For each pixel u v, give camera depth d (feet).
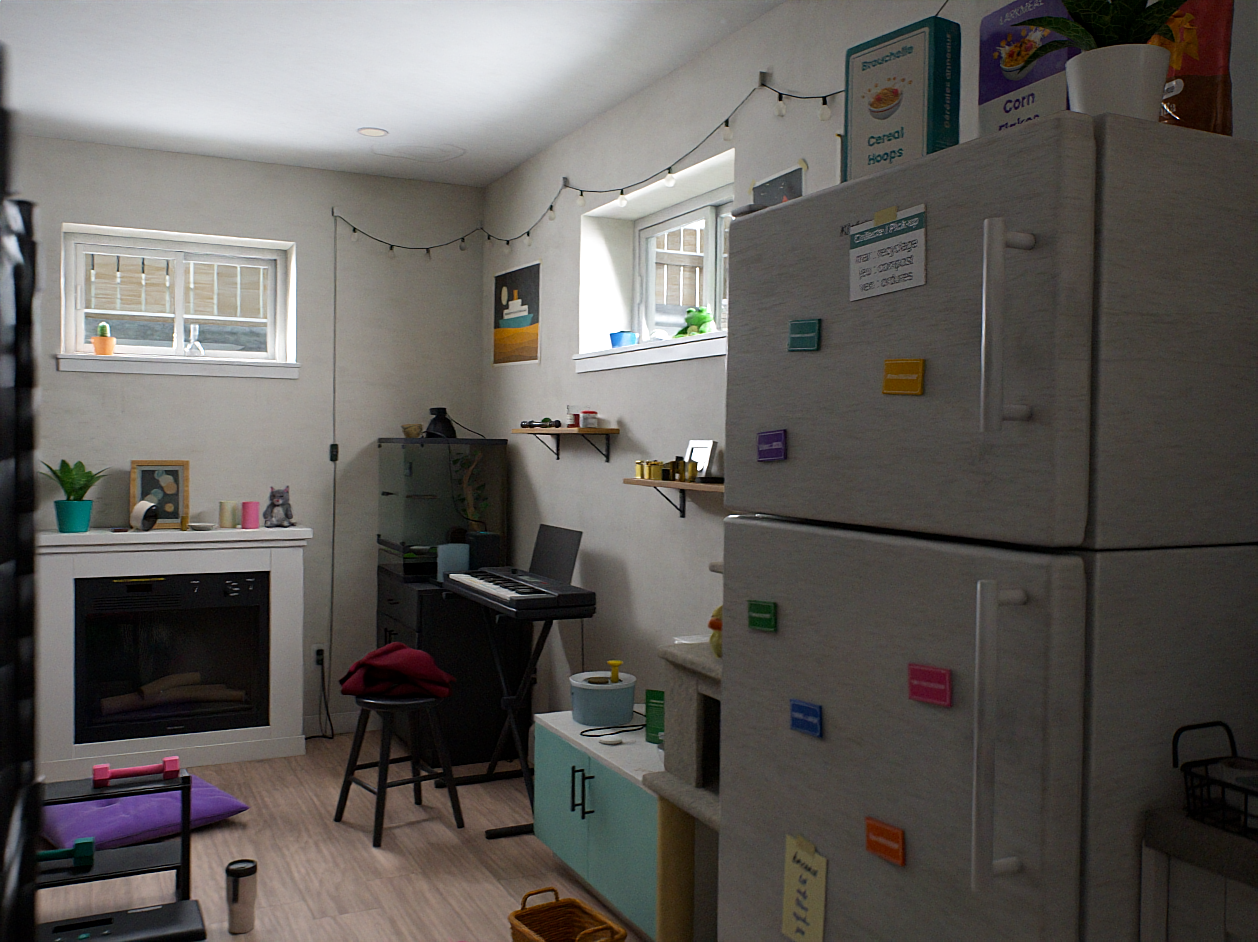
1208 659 4.331
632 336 13.366
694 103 11.264
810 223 5.280
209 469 15.564
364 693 12.401
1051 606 3.981
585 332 13.887
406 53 11.252
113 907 10.276
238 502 15.744
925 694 4.542
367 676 12.701
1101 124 4.031
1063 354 3.955
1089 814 4.086
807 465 5.304
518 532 15.812
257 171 15.729
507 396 16.215
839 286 5.078
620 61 11.414
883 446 4.801
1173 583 4.232
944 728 4.463
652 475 11.131
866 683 4.906
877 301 4.836
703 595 11.110
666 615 11.813
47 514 14.705
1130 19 4.440
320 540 16.255
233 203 15.602
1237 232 4.334
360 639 16.550
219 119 13.668
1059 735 3.994
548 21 10.349
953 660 4.417
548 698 14.802
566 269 14.239
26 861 2.971
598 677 11.391
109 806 11.861
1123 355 4.081
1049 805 3.996
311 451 16.163
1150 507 4.165
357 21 10.405
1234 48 5.990
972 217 4.320
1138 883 4.195
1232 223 4.320
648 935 9.205
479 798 13.526
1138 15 4.374
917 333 4.605
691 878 8.562
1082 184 3.967
